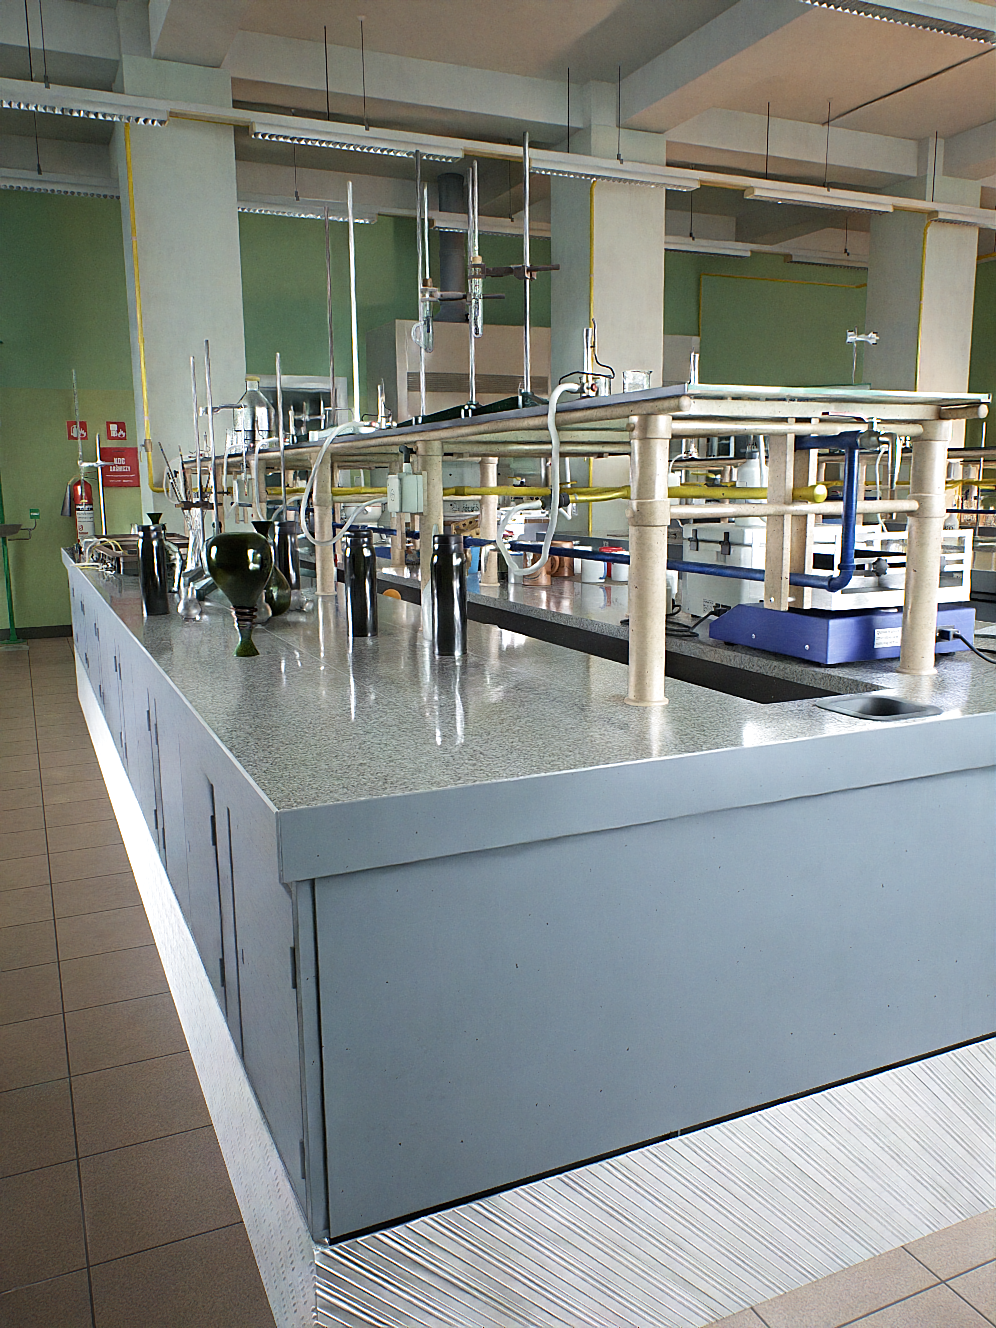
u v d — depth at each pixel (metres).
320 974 1.196
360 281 9.240
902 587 2.179
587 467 7.490
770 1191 1.551
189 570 3.754
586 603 2.993
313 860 1.143
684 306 10.633
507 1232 1.362
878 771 1.473
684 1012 1.429
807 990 1.518
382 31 6.225
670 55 6.506
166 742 2.214
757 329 11.041
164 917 2.569
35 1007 2.502
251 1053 1.546
